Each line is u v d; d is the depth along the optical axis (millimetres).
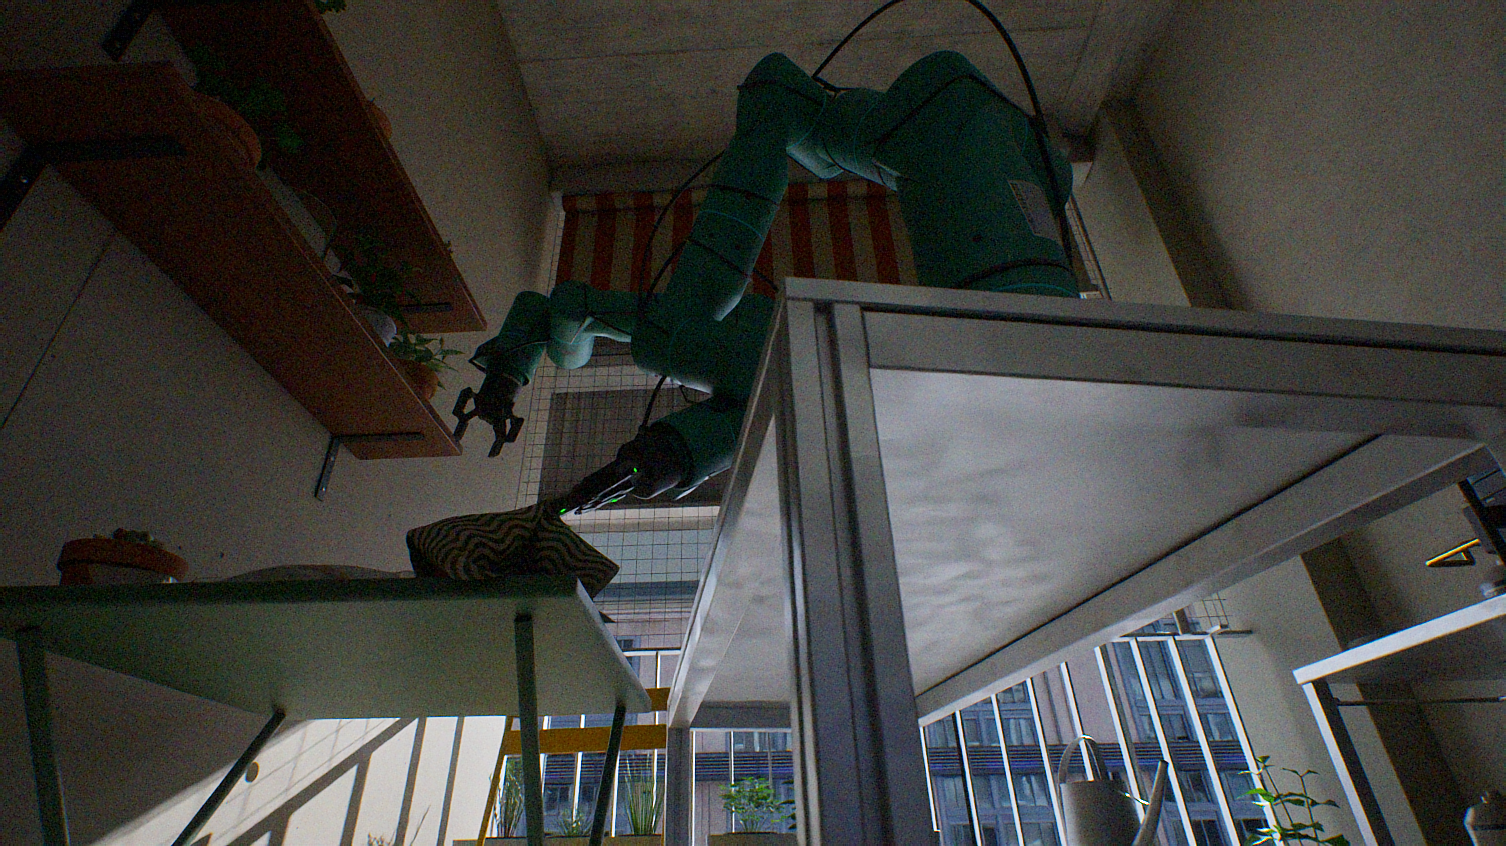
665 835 1205
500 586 650
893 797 254
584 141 3002
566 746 1572
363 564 1528
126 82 787
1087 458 518
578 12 2547
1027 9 2561
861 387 343
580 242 2986
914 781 257
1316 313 1978
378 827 1544
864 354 353
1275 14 2084
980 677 1037
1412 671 1356
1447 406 392
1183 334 390
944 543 654
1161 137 2682
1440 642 1169
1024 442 496
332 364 1233
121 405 963
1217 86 2353
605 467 828
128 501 967
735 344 923
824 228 2951
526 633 689
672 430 924
